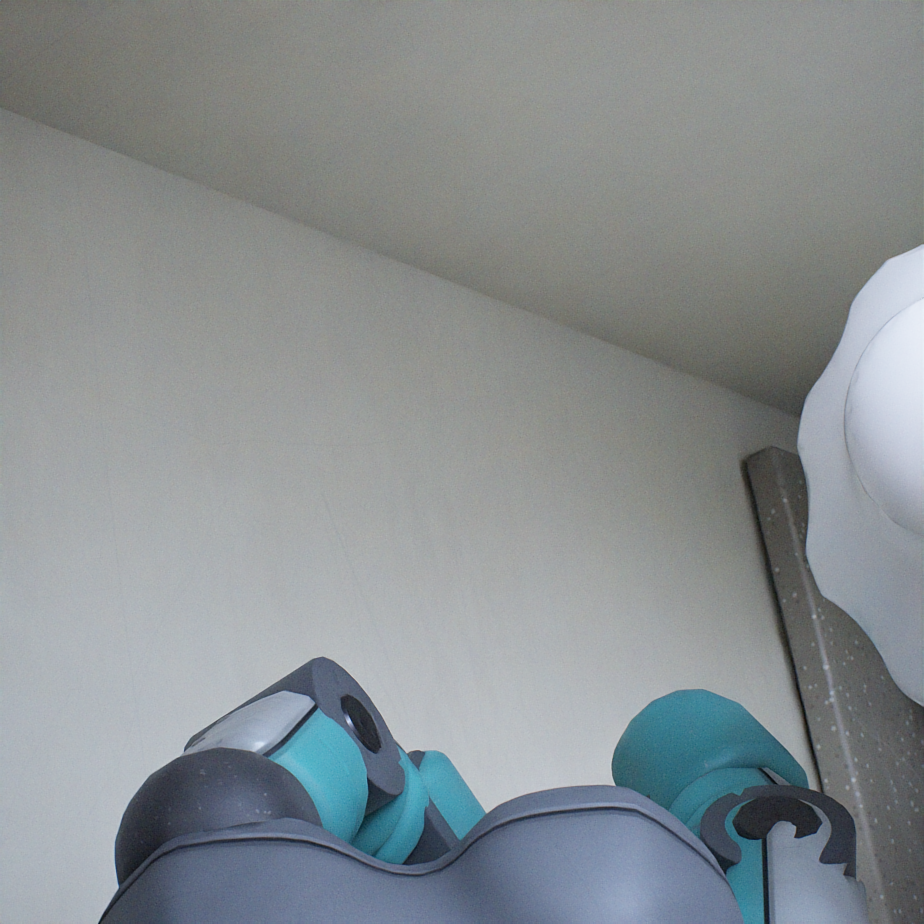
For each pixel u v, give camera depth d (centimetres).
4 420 31.5
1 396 31.7
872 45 37.3
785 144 40.5
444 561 39.6
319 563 36.4
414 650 37.7
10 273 33.0
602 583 44.1
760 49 36.8
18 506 31.0
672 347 49.9
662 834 19.1
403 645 37.5
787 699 49.0
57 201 34.6
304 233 40.3
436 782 25.5
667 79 37.3
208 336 36.5
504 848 18.8
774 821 25.1
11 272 33.0
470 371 43.3
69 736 29.9
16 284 33.0
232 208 38.7
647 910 18.1
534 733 39.7
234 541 34.8
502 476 42.6
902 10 36.2
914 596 20.6
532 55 35.7
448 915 18.6
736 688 47.1
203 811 19.6
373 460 39.1
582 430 46.2
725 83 37.7
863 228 45.0
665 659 45.0
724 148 40.3
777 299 48.1
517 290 45.2
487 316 44.8
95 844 29.5
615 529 45.6
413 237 41.8
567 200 41.3
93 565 31.8
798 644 49.3
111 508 32.7
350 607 36.6
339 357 39.6
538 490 43.6
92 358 33.7
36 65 33.4
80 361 33.5
